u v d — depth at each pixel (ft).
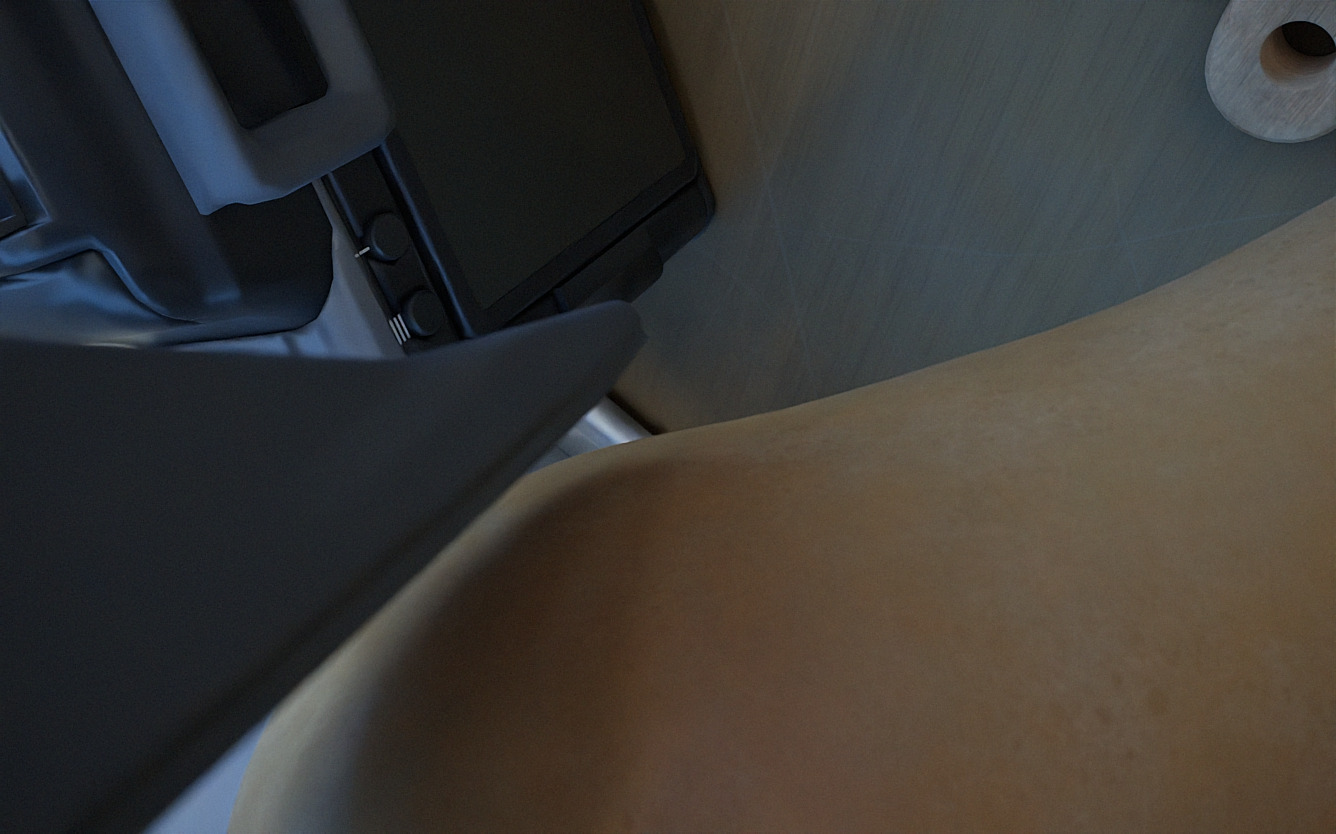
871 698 0.217
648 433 0.742
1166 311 0.278
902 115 0.567
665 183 0.599
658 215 0.601
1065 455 0.248
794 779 0.210
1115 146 0.525
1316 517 0.233
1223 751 0.219
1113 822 0.212
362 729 0.236
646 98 0.593
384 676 0.242
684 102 0.624
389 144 0.473
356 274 0.467
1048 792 0.212
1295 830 0.221
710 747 0.213
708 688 0.220
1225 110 0.467
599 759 0.215
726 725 0.215
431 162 0.488
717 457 0.270
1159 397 0.254
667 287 0.690
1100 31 0.505
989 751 0.214
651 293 0.698
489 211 0.510
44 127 0.397
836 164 0.597
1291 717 0.223
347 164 0.463
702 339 0.695
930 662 0.221
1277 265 0.277
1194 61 0.493
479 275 0.504
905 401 0.277
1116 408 0.254
